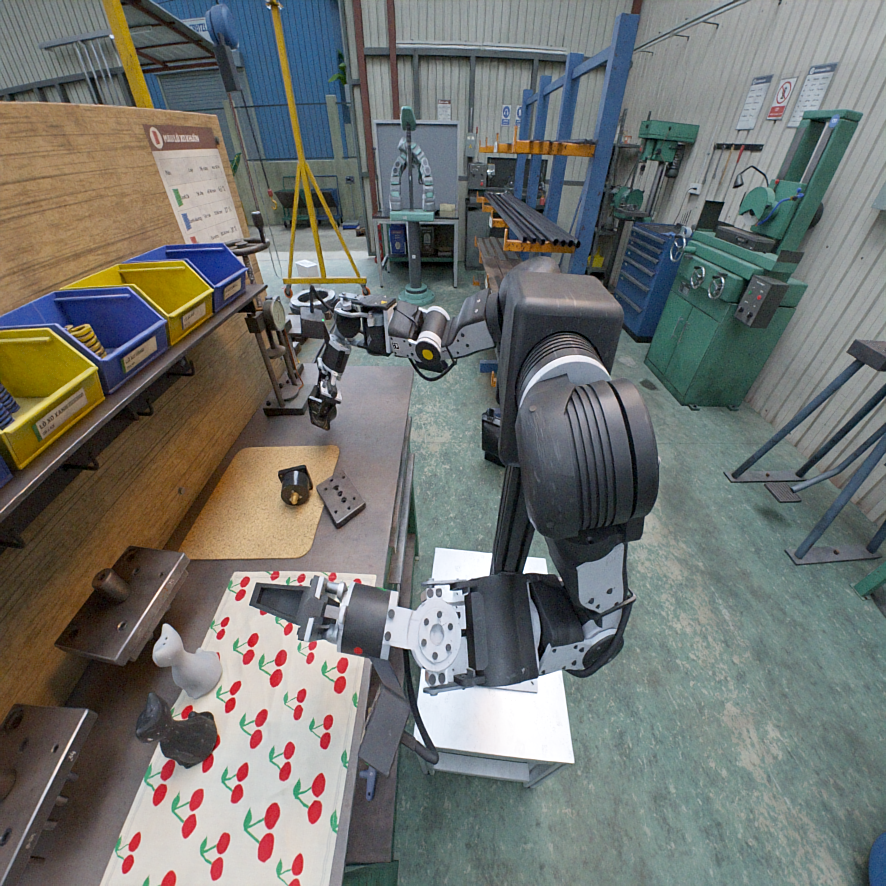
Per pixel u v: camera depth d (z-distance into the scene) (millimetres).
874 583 1294
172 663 342
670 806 904
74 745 271
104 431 431
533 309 285
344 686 407
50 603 356
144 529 500
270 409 808
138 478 490
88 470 379
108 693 380
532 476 212
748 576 1441
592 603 290
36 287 342
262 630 451
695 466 1971
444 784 947
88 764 328
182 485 582
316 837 308
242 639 441
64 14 3515
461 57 4064
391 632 270
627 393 207
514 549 534
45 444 267
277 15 2573
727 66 2579
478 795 930
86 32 3647
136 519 485
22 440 243
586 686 1138
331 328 3291
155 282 462
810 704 1070
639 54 3863
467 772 868
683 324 2419
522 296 291
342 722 380
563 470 201
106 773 325
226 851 295
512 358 310
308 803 326
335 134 7068
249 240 674
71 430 287
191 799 320
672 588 1404
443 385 2582
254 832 307
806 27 1911
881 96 1542
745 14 2365
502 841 860
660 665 1184
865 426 1707
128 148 454
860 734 992
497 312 483
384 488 652
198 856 290
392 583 741
